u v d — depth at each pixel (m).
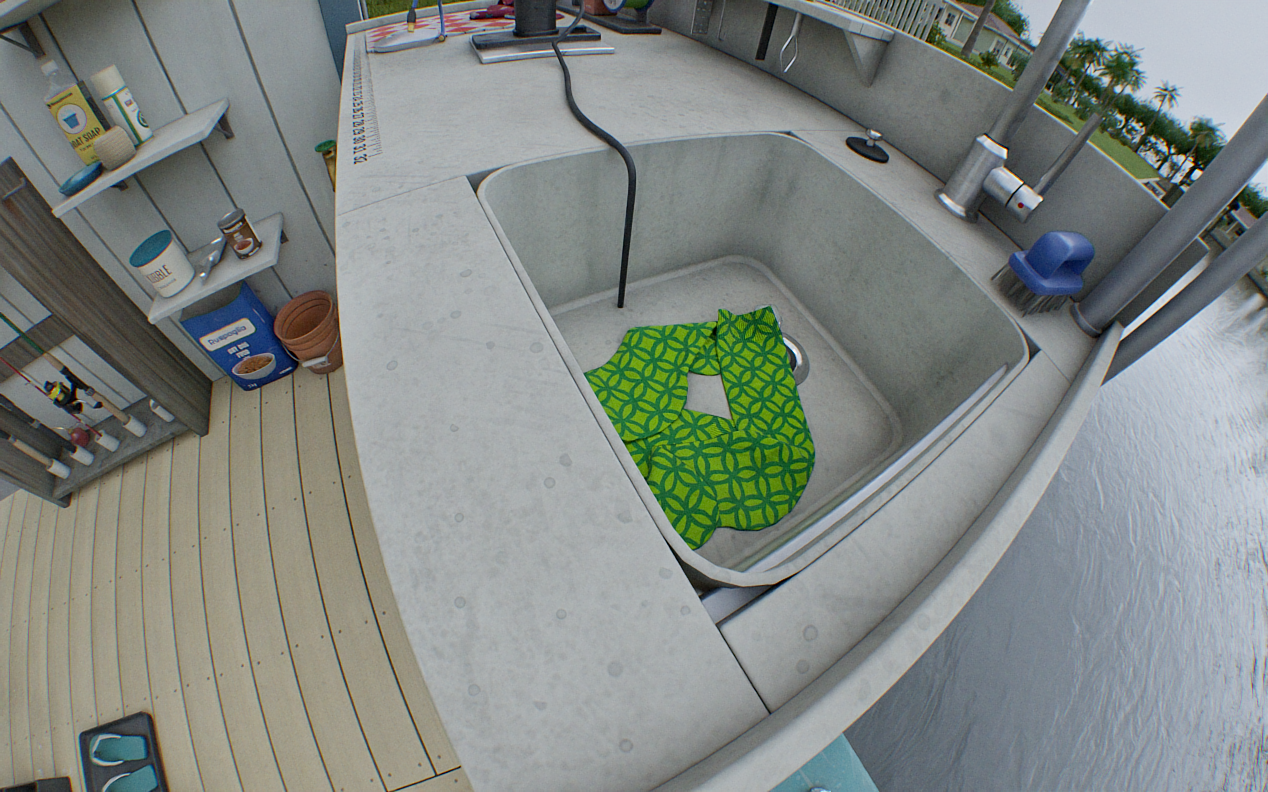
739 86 0.449
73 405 0.615
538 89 0.380
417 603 0.127
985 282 0.275
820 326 0.442
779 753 0.095
